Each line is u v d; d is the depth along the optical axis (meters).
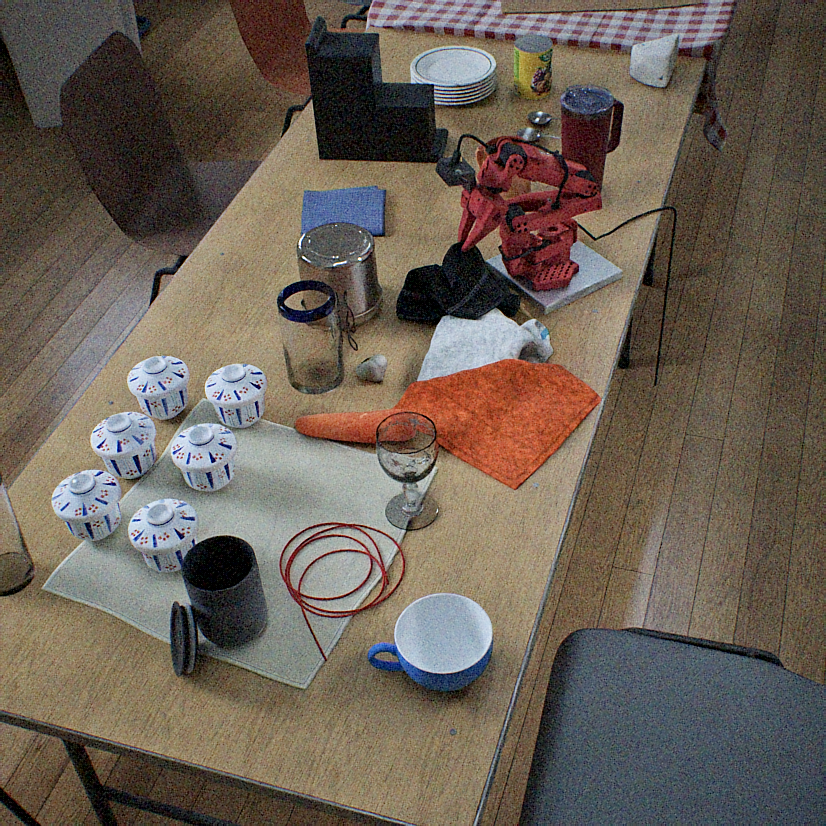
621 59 2.442
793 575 2.338
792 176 3.417
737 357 2.835
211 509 1.548
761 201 3.329
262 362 1.769
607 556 2.396
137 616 1.422
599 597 2.320
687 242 3.198
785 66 3.918
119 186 2.532
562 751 1.578
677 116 2.257
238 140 3.724
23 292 3.171
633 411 2.712
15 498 1.582
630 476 2.559
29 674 1.369
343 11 4.403
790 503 2.480
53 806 2.040
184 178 2.725
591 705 1.628
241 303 1.881
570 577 2.360
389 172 2.155
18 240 3.360
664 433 2.653
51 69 3.708
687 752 1.572
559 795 1.530
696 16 2.556
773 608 2.281
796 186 3.377
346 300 1.764
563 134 1.982
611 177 2.107
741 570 2.353
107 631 1.410
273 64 3.092
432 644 1.362
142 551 1.418
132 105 2.593
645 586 2.335
